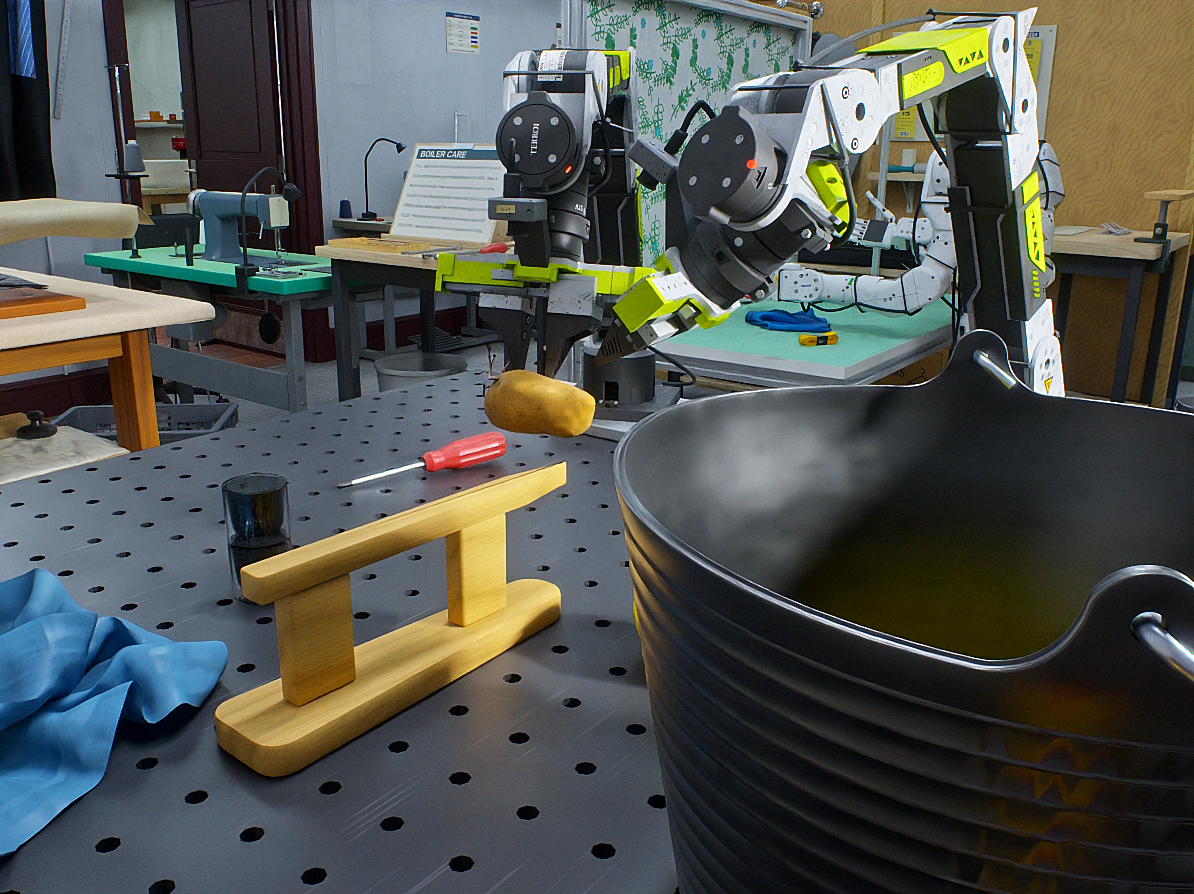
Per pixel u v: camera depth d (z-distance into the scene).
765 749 0.317
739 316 2.743
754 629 0.301
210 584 0.825
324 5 5.115
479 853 0.515
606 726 0.630
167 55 11.196
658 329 0.713
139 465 1.124
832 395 0.551
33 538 0.914
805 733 0.300
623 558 0.887
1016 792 0.268
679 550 0.321
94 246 4.409
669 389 1.366
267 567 0.576
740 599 0.299
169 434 2.964
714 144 0.644
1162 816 0.259
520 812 0.552
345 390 3.106
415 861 0.508
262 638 0.736
